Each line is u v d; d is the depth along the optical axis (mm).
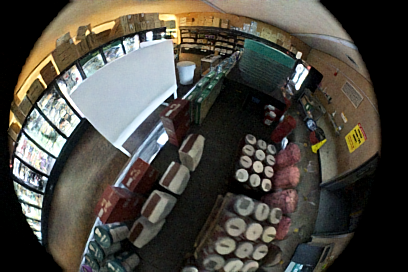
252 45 306
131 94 1099
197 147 380
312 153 1985
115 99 923
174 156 572
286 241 918
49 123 891
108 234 199
